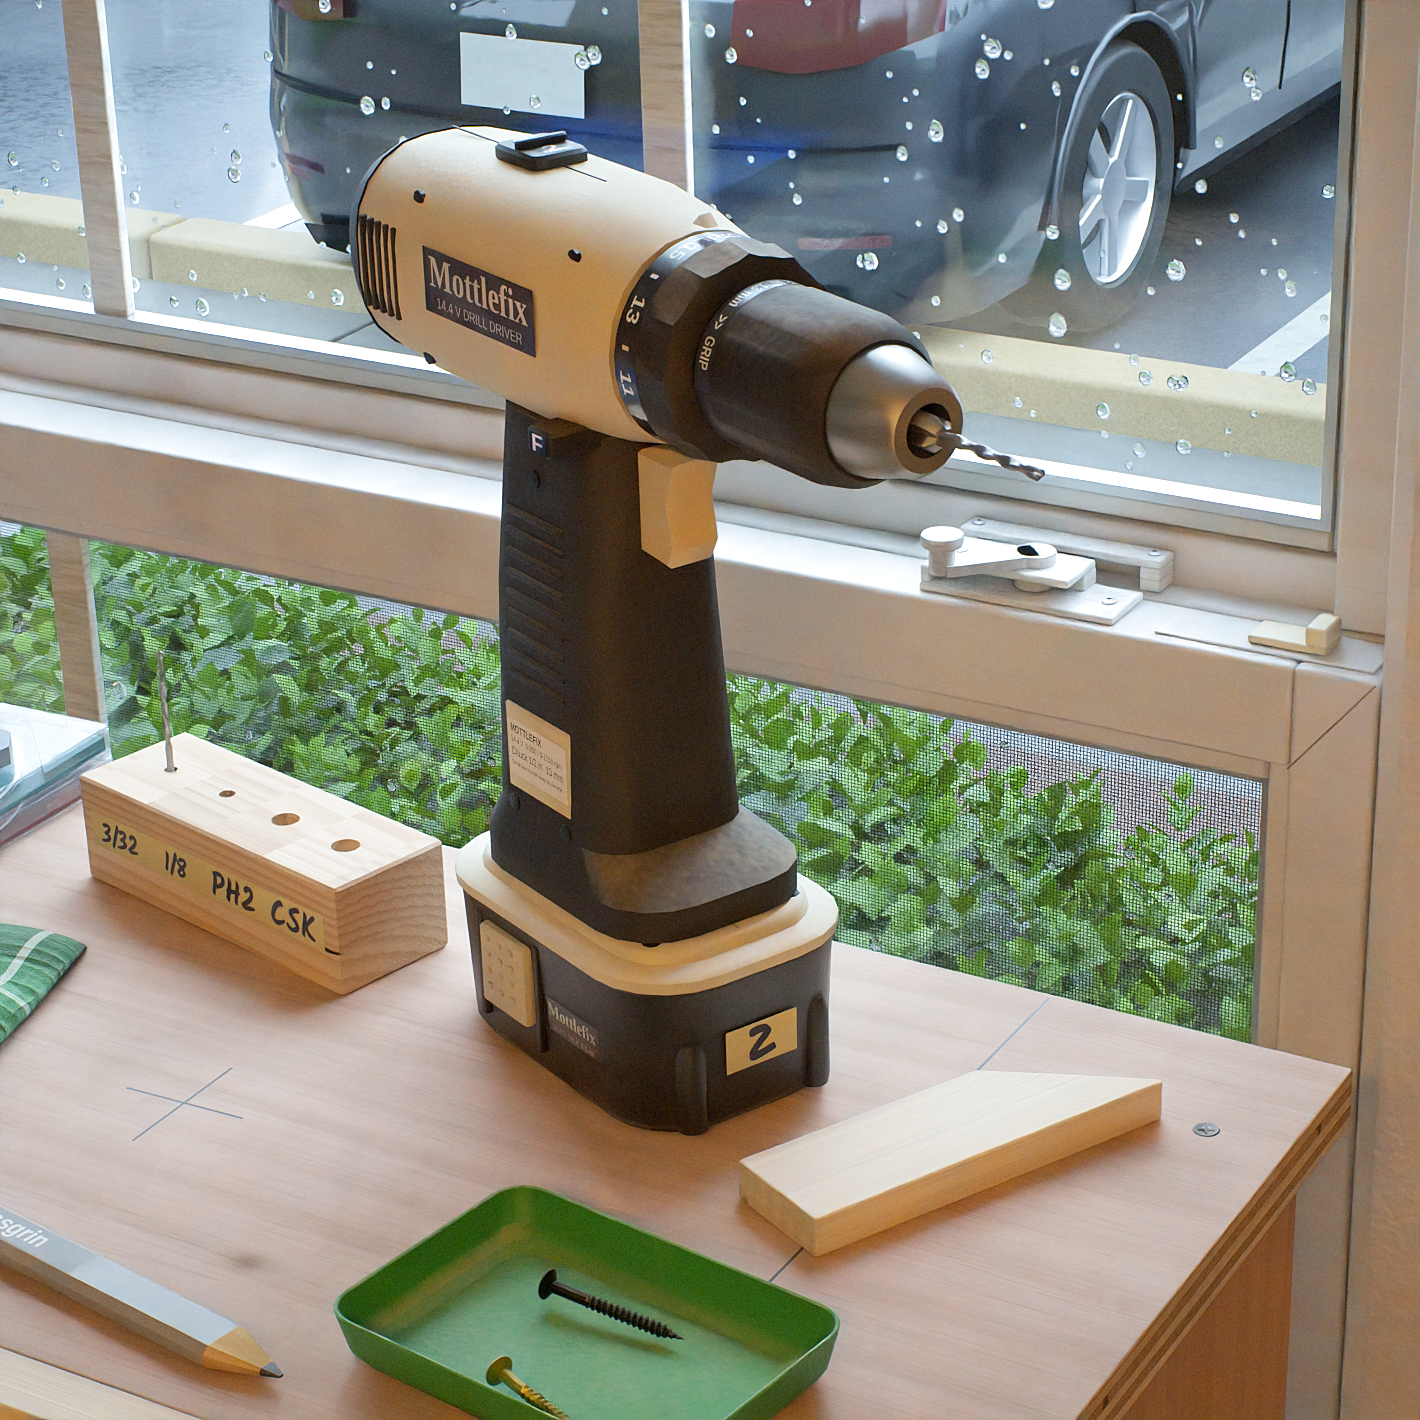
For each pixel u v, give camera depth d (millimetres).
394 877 1017
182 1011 1010
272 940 1031
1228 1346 957
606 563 903
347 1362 844
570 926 941
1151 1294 862
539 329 873
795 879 946
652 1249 865
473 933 980
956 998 1004
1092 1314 854
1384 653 1101
